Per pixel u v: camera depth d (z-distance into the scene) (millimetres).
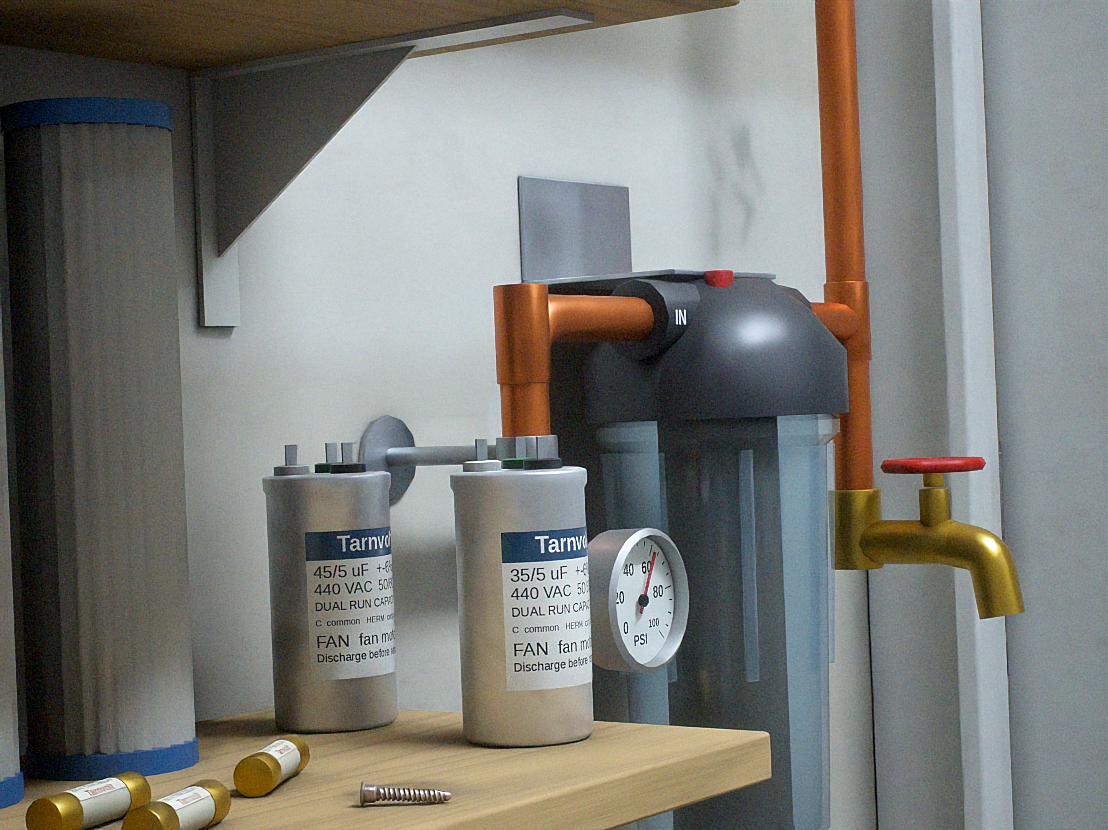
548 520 838
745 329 1083
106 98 803
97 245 808
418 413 1079
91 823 699
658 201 1258
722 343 1077
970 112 1385
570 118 1191
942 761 1415
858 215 1250
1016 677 1421
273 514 905
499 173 1138
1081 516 1390
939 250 1407
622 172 1230
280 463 999
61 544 804
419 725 908
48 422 809
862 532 1244
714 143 1310
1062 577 1399
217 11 822
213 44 894
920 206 1414
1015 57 1410
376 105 1061
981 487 1380
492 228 1132
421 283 1084
